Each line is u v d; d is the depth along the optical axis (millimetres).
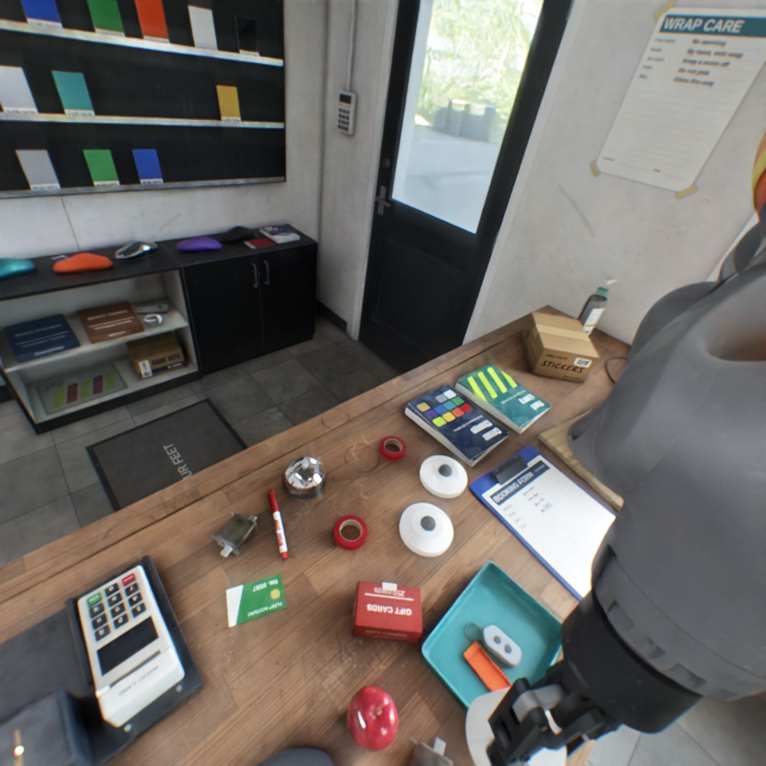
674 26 1088
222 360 2339
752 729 1307
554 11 1299
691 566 201
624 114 1236
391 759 485
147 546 648
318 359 2604
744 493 178
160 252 1960
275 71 1979
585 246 1454
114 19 1501
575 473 892
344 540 683
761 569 178
